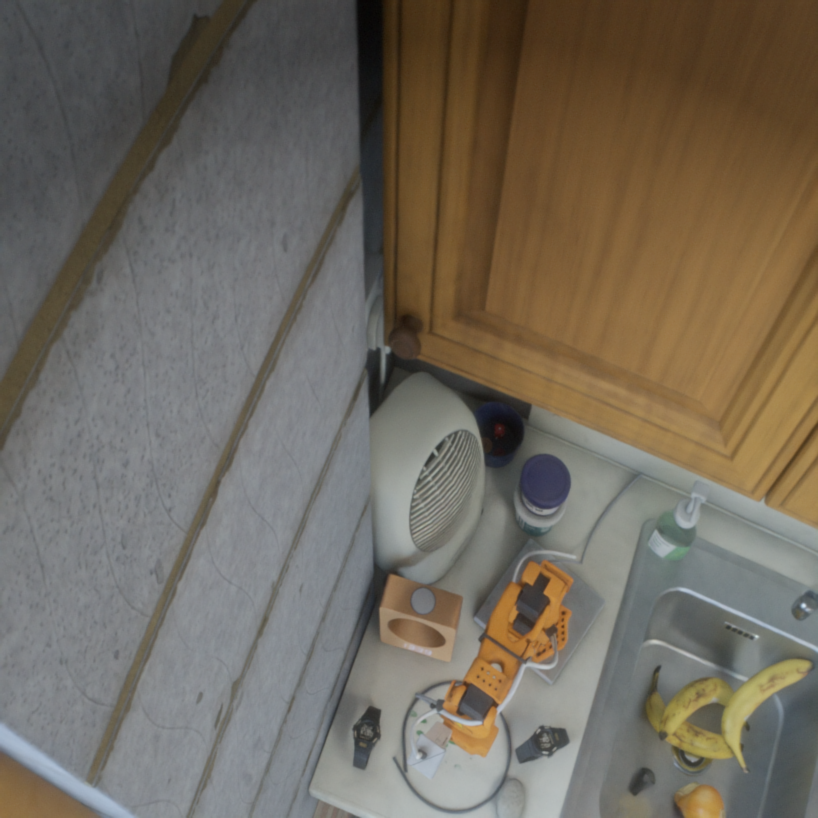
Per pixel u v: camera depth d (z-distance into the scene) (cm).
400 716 130.8
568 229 64.5
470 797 128.9
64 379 35.2
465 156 62.3
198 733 69.1
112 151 32.7
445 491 119.2
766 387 70.5
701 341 69.3
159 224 38.2
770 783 148.7
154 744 60.0
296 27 43.9
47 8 25.9
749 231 58.3
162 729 60.7
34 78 26.7
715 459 81.1
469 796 129.0
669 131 54.0
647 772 145.1
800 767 139.1
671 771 148.6
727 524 141.6
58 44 27.1
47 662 41.7
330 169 56.7
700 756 149.2
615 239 63.7
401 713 131.0
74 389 36.2
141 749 57.8
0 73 25.1
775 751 150.5
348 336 74.5
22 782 62.3
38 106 27.5
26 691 40.4
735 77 48.9
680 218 59.7
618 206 60.9
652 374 75.0
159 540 50.4
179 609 56.8
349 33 51.1
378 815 127.4
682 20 47.1
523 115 57.1
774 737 151.2
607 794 146.9
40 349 33.0
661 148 55.4
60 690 43.9
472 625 134.7
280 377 61.3
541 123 57.1
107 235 34.6
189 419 48.9
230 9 37.1
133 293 38.2
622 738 149.2
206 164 40.4
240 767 85.6
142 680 54.3
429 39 53.9
